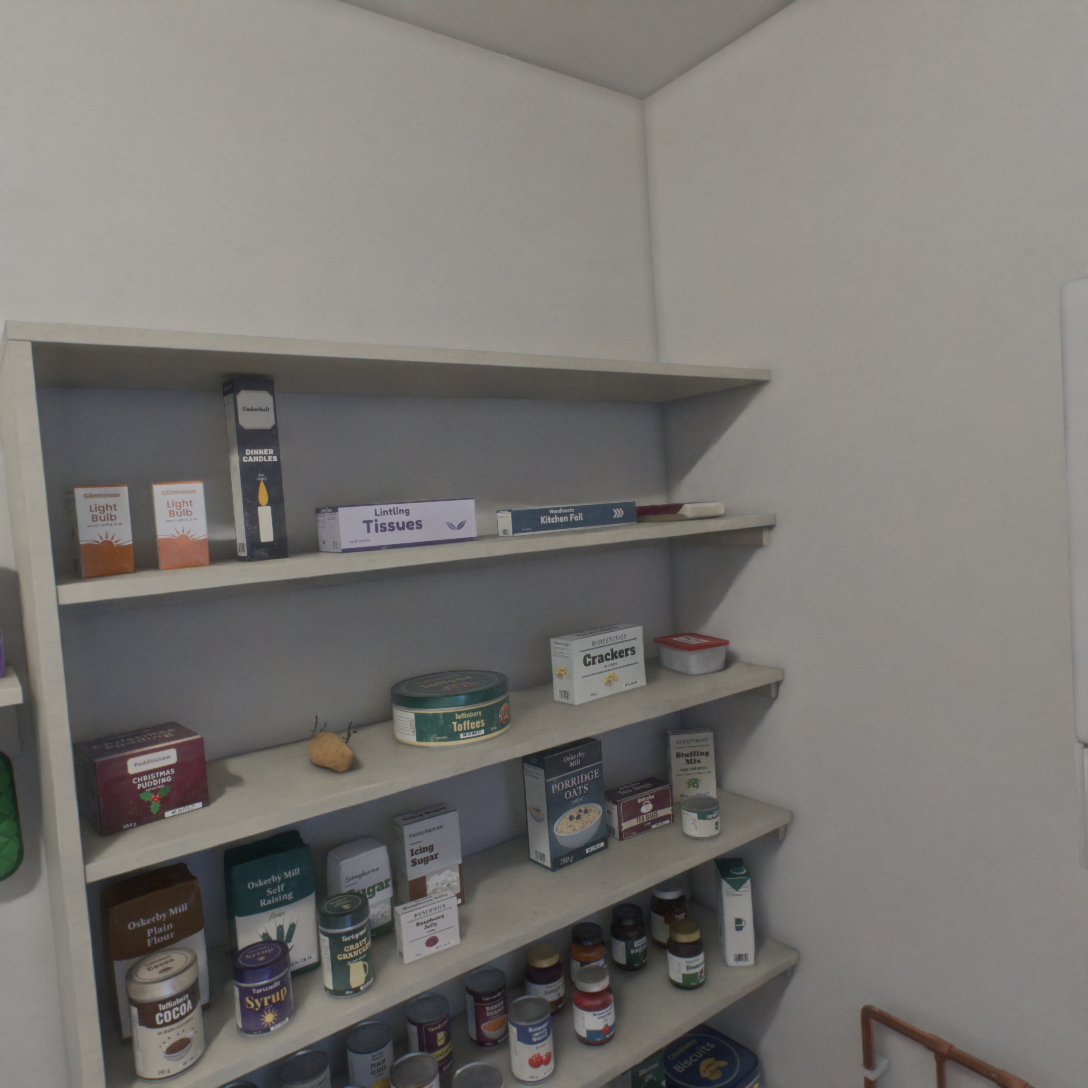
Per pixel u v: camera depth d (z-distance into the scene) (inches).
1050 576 48.54
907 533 55.64
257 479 45.55
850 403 58.29
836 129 57.32
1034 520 48.99
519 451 64.41
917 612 55.54
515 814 64.25
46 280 45.32
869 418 57.19
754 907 69.87
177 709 49.41
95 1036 35.91
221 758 50.95
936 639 54.62
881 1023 58.29
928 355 53.38
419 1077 48.52
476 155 61.99
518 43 62.02
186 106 49.66
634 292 71.72
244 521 45.14
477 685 52.15
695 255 68.90
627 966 64.81
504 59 63.50
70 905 35.33
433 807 54.30
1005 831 52.00
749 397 65.57
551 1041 53.88
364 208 56.58
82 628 46.40
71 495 40.41
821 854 63.73
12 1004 44.44
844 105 56.67
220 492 50.89
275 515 46.21
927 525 54.44
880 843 59.40
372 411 56.96
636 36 62.17
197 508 43.28
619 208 70.65
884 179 54.78
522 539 49.86
